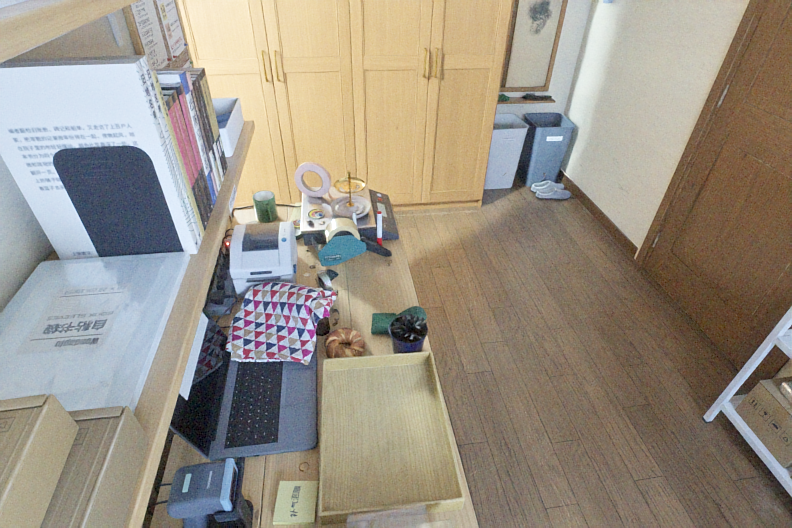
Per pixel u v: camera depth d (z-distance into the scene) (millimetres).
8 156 510
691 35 2188
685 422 1852
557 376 2034
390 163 2885
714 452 1746
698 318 2293
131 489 362
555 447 1756
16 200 573
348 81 2517
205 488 661
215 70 2379
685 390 1982
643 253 2660
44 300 534
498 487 1627
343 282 1341
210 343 1022
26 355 466
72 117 495
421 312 1242
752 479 1659
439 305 2398
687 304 2361
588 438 1789
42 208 556
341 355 1075
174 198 575
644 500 1595
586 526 1523
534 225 3051
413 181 2986
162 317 515
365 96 2590
